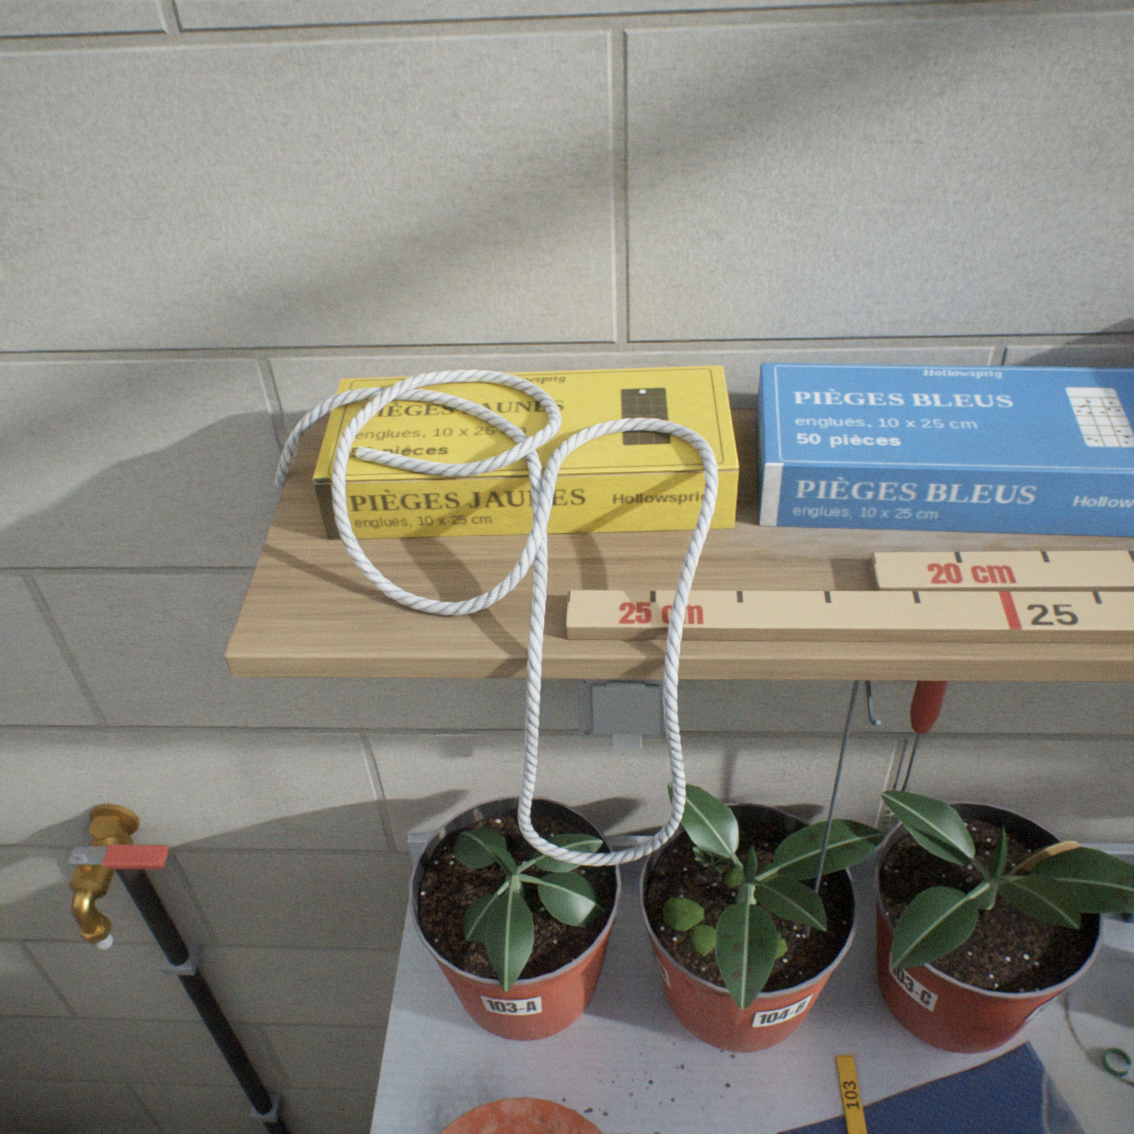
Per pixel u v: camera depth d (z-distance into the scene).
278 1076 1.665
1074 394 0.716
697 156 0.687
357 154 0.698
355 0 0.637
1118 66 0.639
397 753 1.113
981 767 1.080
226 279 0.762
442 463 0.688
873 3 0.623
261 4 0.641
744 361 0.785
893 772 1.092
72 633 1.016
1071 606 0.637
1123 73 0.642
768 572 0.687
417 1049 1.069
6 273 0.768
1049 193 0.692
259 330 0.788
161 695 1.070
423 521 0.716
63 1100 1.772
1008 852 1.024
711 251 0.730
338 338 0.789
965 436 0.691
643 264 0.739
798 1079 1.031
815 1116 1.007
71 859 1.137
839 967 1.106
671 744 0.667
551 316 0.769
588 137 0.683
